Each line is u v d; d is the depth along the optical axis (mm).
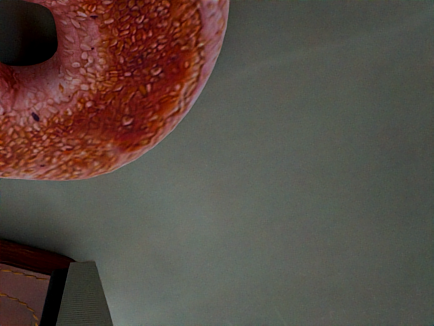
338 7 270
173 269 321
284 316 345
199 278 325
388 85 289
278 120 290
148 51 238
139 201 300
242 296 334
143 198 300
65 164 259
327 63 281
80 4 227
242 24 268
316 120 293
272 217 314
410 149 306
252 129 291
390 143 303
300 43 275
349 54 280
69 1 226
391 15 274
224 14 238
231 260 323
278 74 280
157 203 302
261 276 330
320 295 341
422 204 322
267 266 328
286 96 285
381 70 286
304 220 317
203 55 244
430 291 350
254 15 266
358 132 298
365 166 308
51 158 257
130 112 251
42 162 257
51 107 247
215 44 243
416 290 348
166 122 256
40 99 246
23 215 296
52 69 248
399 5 273
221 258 321
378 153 305
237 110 285
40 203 294
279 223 316
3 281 291
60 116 248
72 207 297
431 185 318
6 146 250
